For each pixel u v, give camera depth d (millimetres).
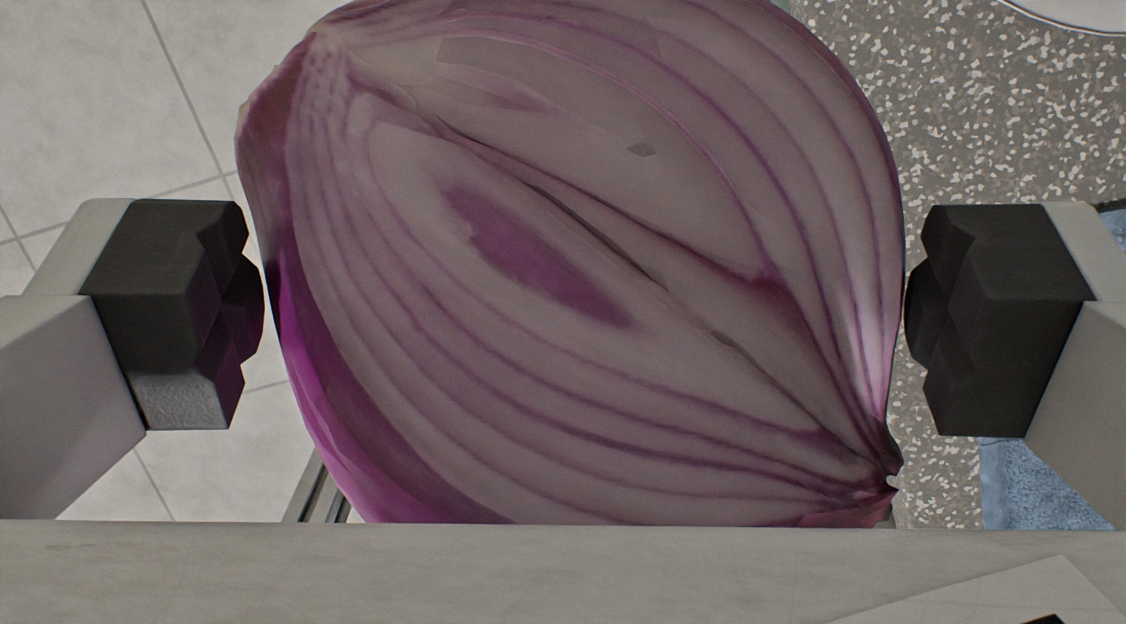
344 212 101
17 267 1390
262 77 1276
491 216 108
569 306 106
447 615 54
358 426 91
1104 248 92
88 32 1257
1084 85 359
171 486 1534
